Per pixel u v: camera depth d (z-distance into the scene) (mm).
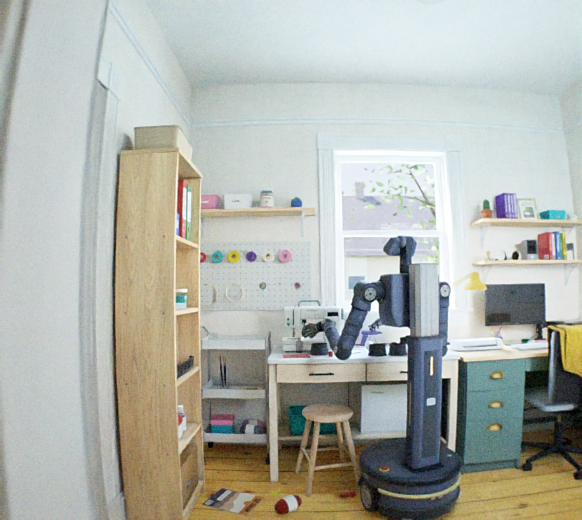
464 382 2174
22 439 318
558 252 2621
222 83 2922
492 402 2138
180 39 2320
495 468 2150
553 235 2639
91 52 441
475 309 2799
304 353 2391
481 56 2455
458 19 2086
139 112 1970
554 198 2835
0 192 305
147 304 1672
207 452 2610
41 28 338
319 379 2195
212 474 2265
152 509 1615
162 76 2290
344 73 2793
